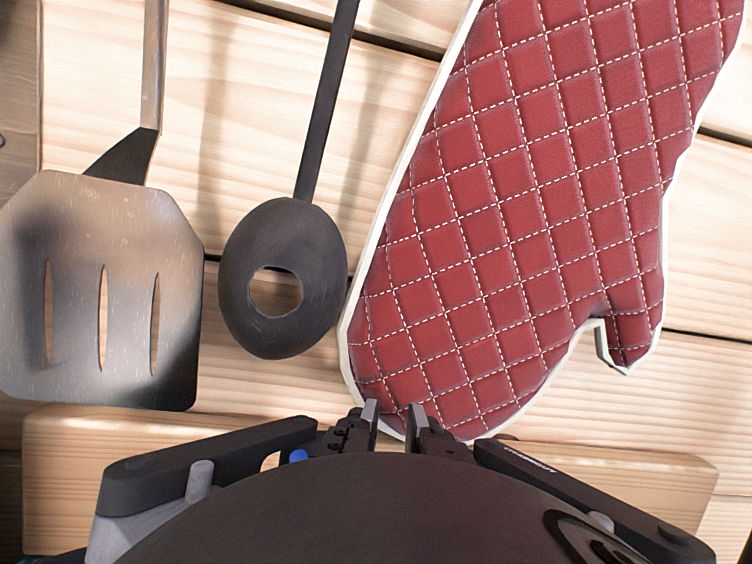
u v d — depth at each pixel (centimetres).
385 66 17.3
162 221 12.4
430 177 14.6
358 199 18.4
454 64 14.7
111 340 13.0
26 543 17.6
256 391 19.8
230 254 14.1
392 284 15.3
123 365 13.3
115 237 12.3
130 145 13.1
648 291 16.9
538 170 15.0
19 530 19.5
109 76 15.8
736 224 21.8
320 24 17.1
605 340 18.3
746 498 27.5
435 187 14.7
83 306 12.7
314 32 16.7
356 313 16.3
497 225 15.3
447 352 16.2
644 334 17.4
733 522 27.2
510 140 14.6
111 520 6.2
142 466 6.8
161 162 16.8
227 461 8.0
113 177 12.2
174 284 12.9
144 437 17.4
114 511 6.3
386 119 17.8
